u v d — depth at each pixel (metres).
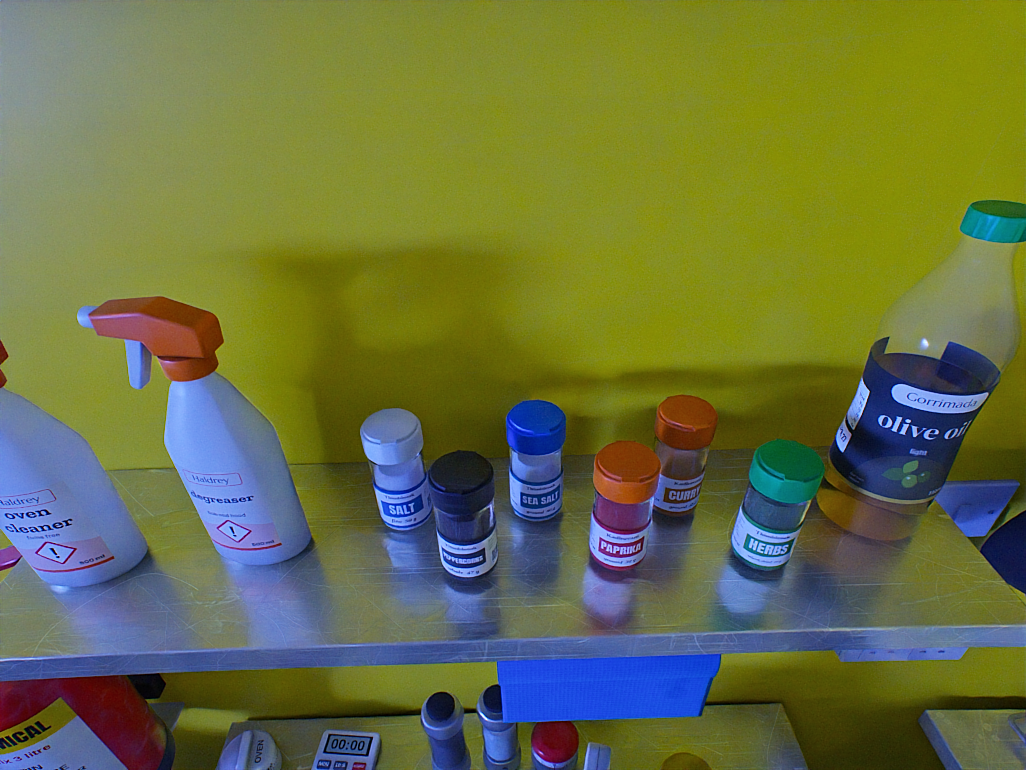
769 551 0.457
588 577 0.478
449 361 0.531
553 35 0.384
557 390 0.552
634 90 0.404
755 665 0.843
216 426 0.416
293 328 0.508
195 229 0.456
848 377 0.549
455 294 0.492
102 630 0.452
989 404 0.571
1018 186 0.448
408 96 0.404
